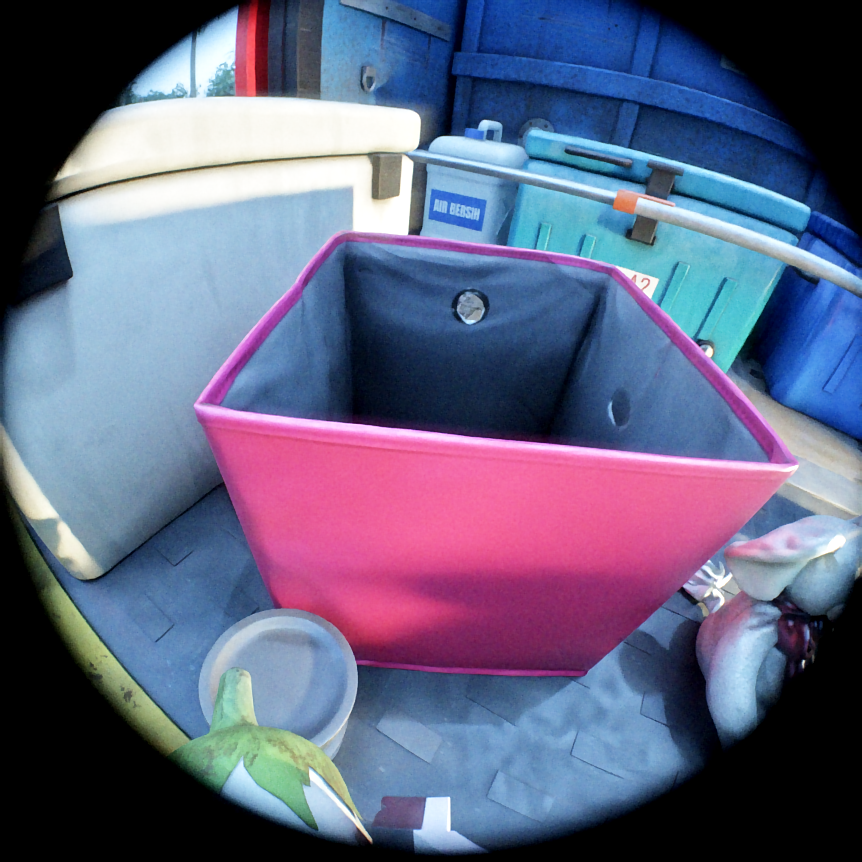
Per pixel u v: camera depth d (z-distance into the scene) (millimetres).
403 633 270
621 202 685
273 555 208
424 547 196
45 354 235
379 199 483
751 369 892
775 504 536
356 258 372
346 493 171
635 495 170
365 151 448
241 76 781
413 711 299
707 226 636
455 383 463
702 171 659
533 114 1187
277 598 247
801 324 754
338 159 420
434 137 1321
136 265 273
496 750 281
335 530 190
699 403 241
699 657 336
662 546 194
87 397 275
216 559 377
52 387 247
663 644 362
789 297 864
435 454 156
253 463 163
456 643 283
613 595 224
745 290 719
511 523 185
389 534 190
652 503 174
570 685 327
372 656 306
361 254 370
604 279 379
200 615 332
